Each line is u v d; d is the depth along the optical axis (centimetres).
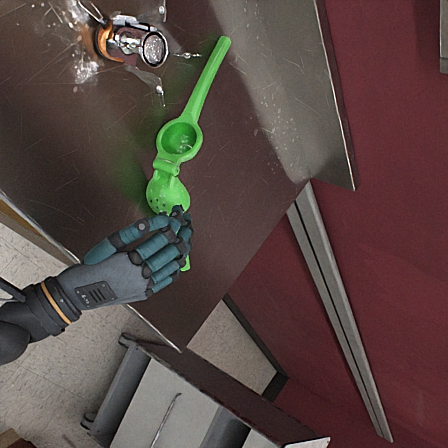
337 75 73.5
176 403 184.2
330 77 72.5
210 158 74.1
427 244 97.9
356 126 81.6
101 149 59.0
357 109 78.1
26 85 49.5
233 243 87.0
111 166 61.0
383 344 163.1
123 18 51.6
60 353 186.4
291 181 93.6
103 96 56.5
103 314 195.5
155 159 62.7
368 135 81.7
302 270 151.9
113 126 59.0
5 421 179.0
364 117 78.7
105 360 206.6
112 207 63.6
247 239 89.8
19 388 178.0
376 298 135.3
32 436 191.9
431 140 74.0
